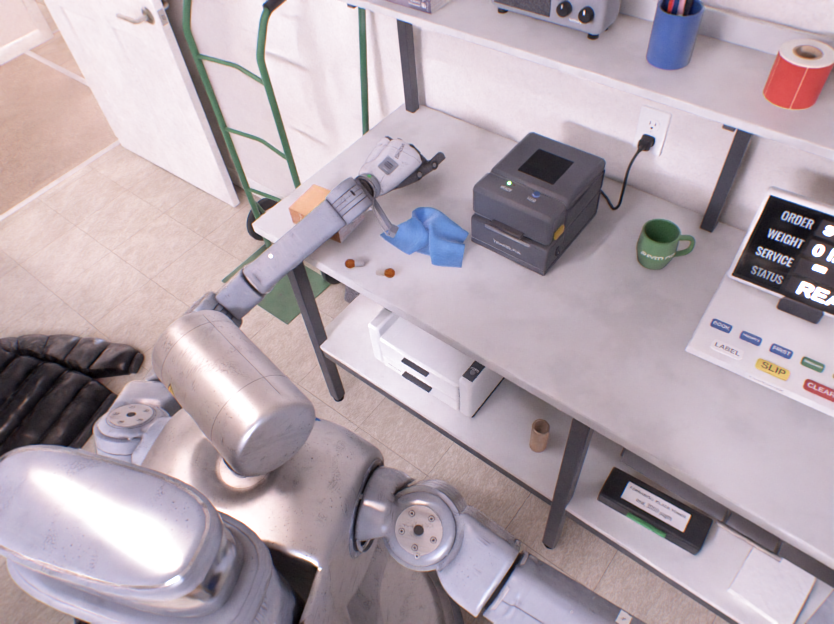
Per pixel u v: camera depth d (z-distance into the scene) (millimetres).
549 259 1369
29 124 3562
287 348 2435
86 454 618
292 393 715
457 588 850
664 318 1309
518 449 1714
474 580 847
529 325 1325
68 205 3081
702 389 1200
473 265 1442
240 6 2112
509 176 1365
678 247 1427
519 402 1803
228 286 1417
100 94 3039
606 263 1414
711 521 1507
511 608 841
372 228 1543
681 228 1462
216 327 770
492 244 1435
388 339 1791
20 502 589
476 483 2039
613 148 1541
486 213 1381
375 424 2201
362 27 1726
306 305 1822
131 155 3295
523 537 1921
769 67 1115
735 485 1080
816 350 1193
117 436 975
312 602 774
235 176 3016
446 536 859
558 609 823
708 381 1209
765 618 1410
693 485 1107
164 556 547
